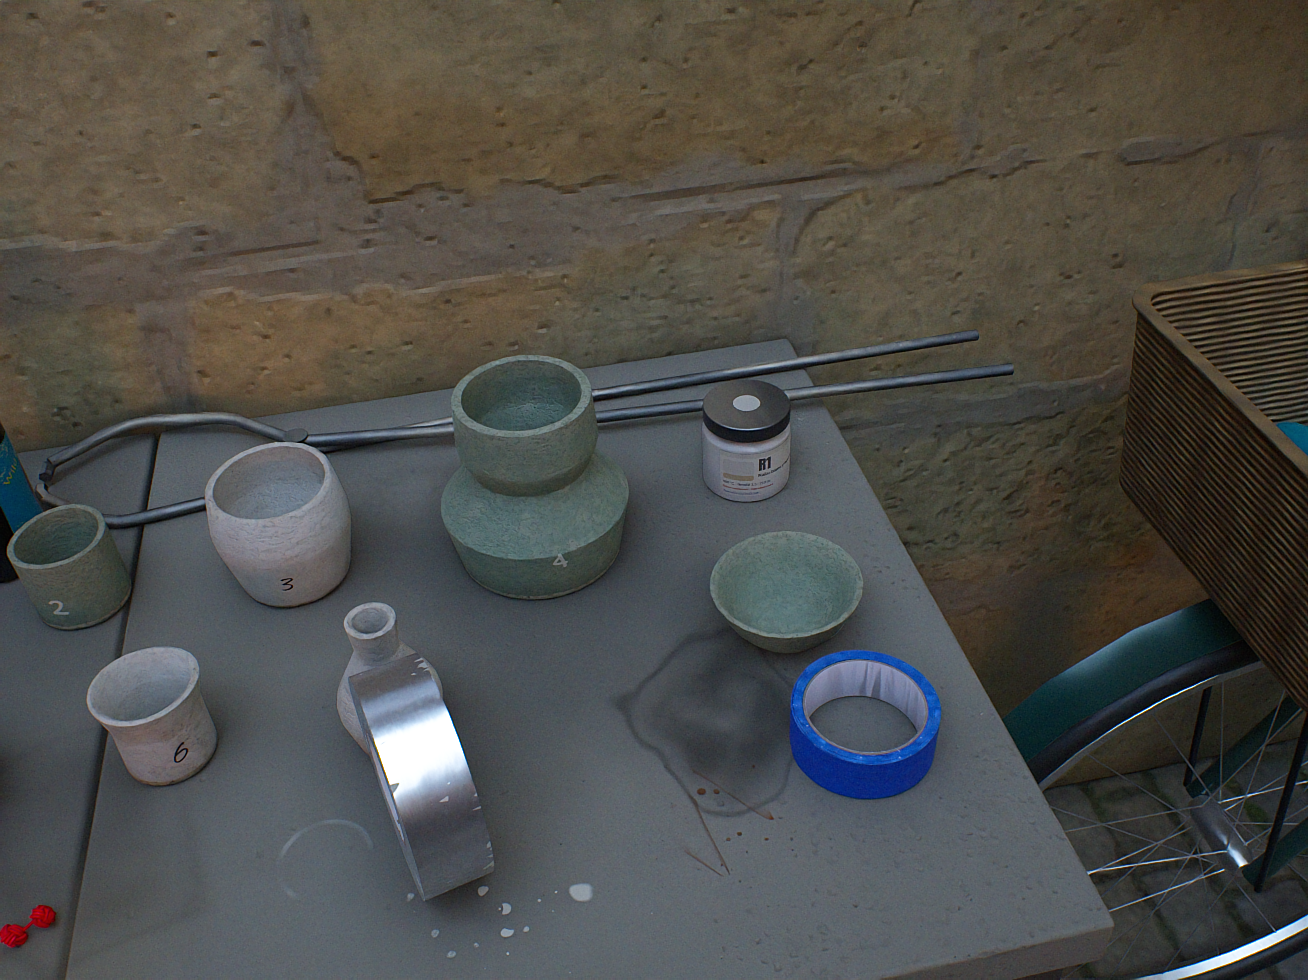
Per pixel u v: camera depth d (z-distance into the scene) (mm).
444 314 1108
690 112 1040
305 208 1023
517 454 850
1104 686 1112
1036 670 1616
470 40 963
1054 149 1140
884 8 1019
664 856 749
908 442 1323
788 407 981
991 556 1462
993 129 1114
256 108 963
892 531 973
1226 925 1619
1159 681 1115
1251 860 1295
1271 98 1154
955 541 1432
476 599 931
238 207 1010
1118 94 1118
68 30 902
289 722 843
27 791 806
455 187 1036
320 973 698
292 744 828
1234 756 1337
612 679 863
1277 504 923
